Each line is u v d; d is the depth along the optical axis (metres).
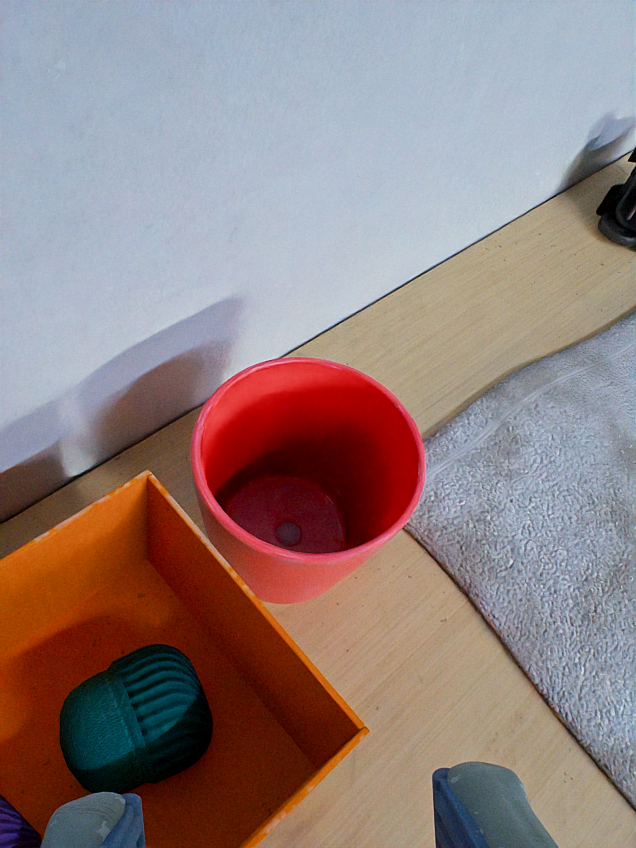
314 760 0.343
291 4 0.275
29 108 0.230
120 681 0.315
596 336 0.545
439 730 0.371
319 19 0.291
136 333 0.356
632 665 0.405
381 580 0.410
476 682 0.388
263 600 0.386
